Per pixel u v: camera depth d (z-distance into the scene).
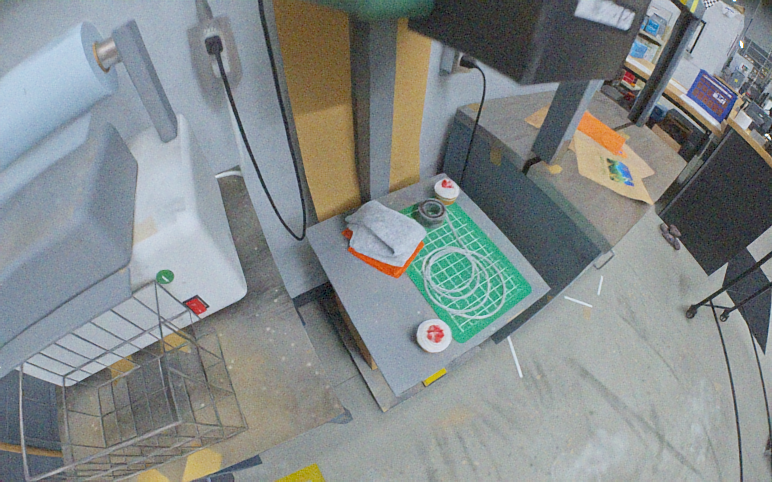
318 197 0.739
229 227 0.448
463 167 0.855
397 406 1.046
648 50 2.390
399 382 0.525
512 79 0.174
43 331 0.168
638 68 1.403
